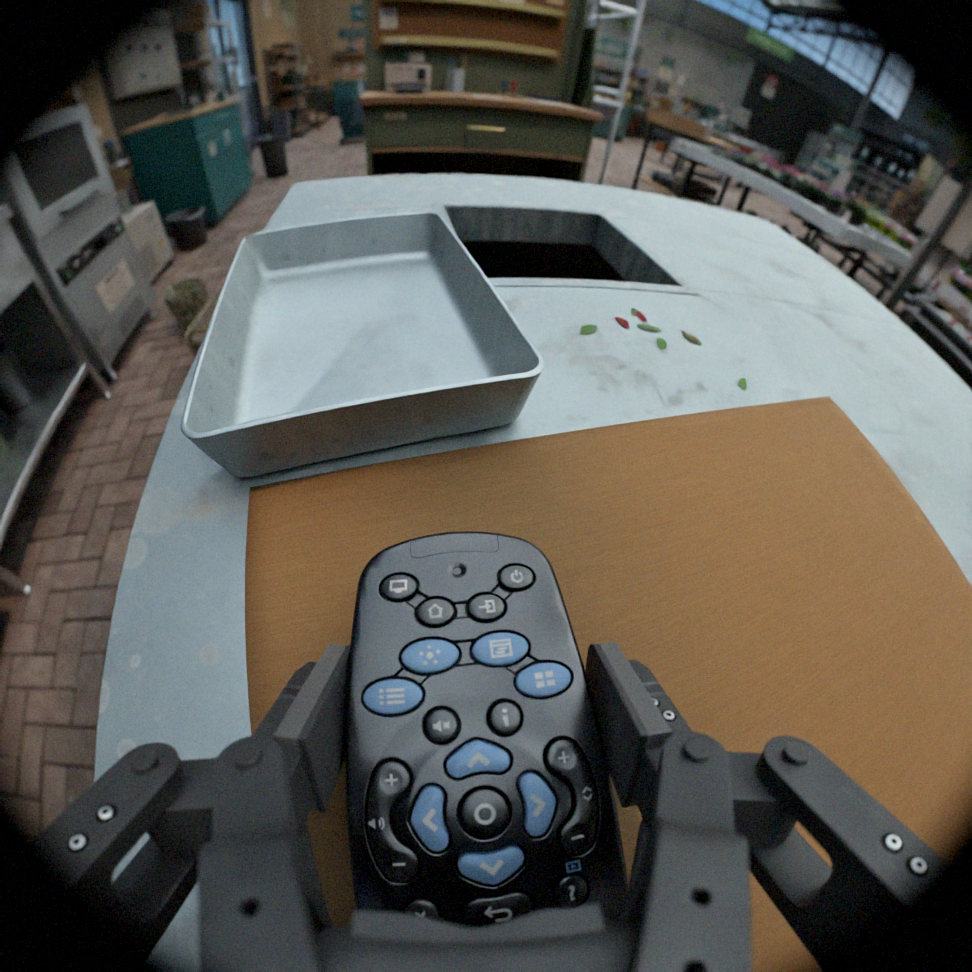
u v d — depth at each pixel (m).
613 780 0.076
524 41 1.182
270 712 0.072
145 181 1.989
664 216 0.437
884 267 1.824
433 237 0.261
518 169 1.684
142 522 0.130
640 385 0.207
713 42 6.951
